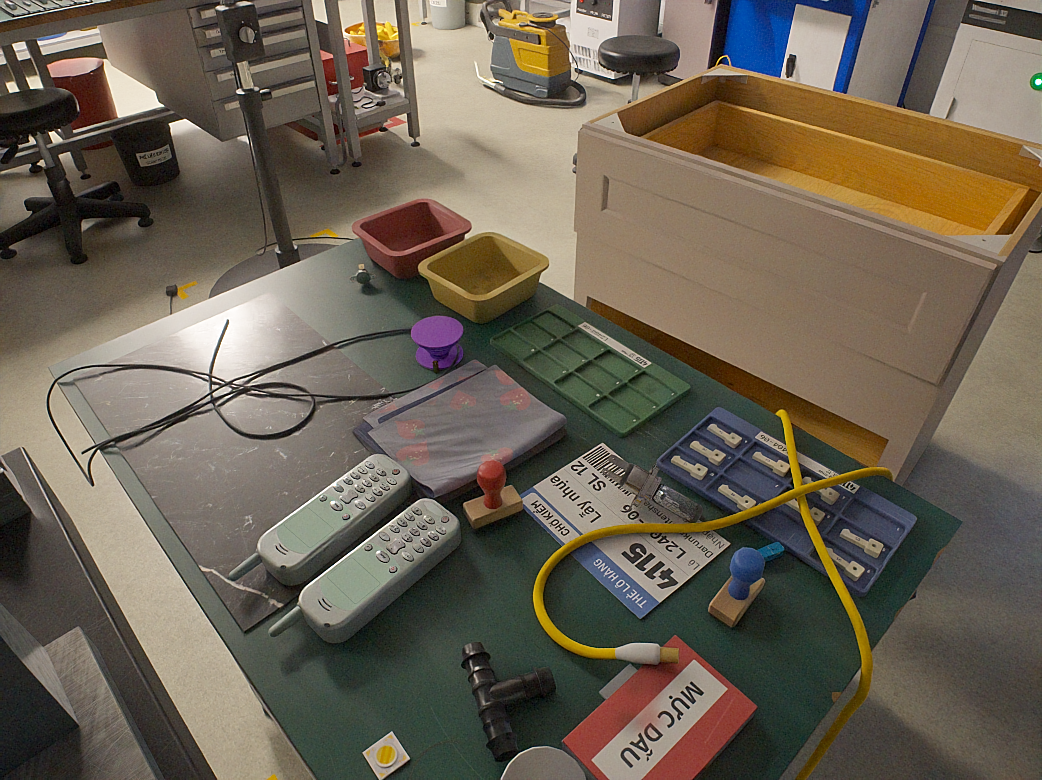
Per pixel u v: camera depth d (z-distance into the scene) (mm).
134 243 2554
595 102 3643
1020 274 2368
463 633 505
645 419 665
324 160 3099
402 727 454
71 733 362
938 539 564
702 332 1405
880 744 1201
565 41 3564
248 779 1165
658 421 672
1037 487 1642
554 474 619
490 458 612
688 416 677
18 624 367
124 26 2967
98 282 2353
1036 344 2068
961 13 3016
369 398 696
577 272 1566
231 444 648
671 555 554
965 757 1180
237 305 824
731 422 660
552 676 462
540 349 746
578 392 699
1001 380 1942
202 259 2460
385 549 533
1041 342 2075
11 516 518
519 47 3593
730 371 1913
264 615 514
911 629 1368
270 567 528
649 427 666
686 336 1440
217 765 1182
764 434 647
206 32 2331
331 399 695
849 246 1087
